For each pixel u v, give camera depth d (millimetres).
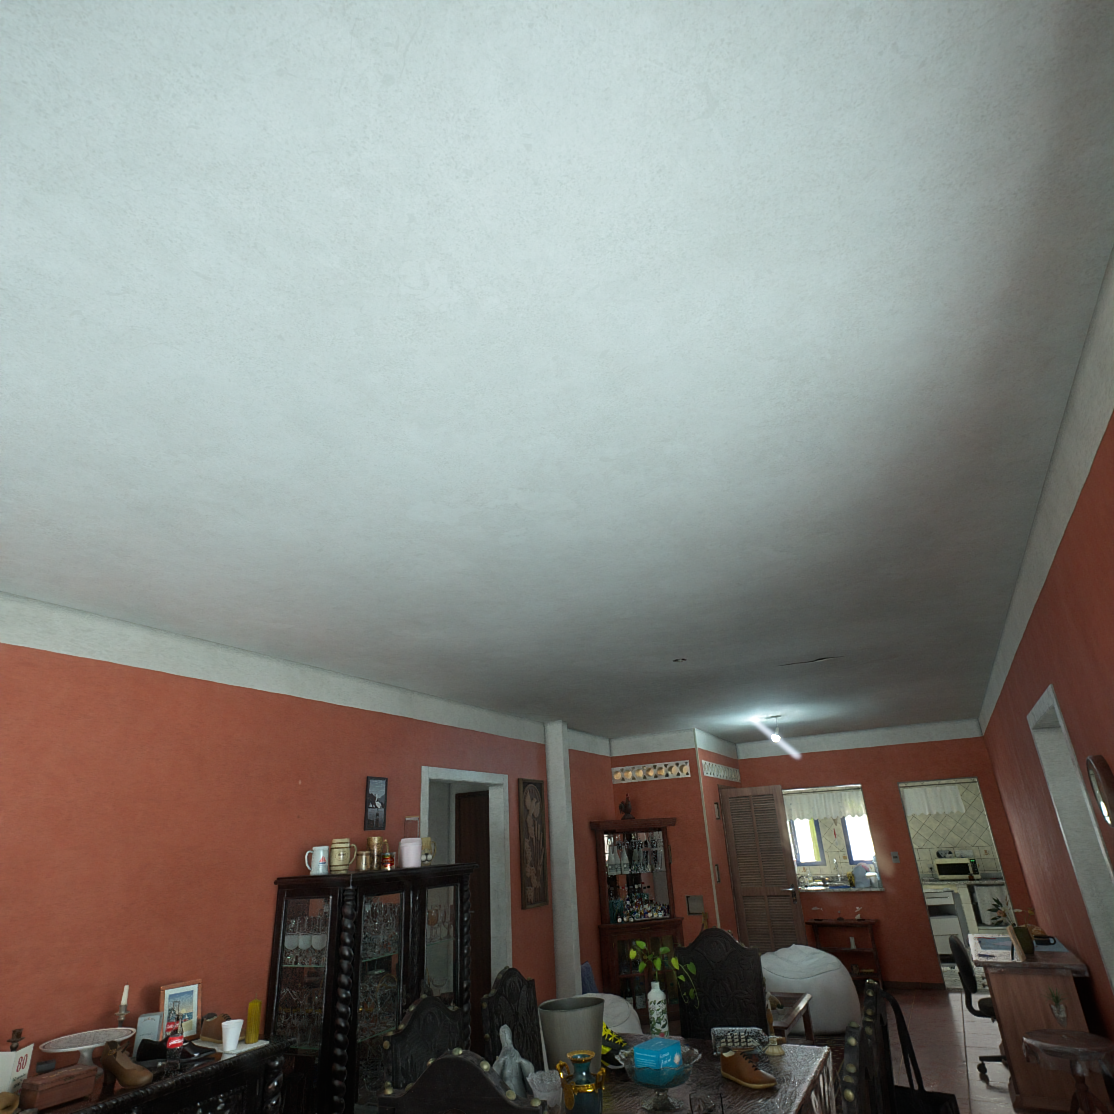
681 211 1357
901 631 4389
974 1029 6121
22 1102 2275
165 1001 3008
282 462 2132
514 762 6278
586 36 1058
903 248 1477
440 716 5453
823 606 3811
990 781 7968
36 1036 2763
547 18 1033
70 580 2904
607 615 3755
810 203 1358
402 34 1043
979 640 4711
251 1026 2879
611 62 1095
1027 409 2085
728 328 1676
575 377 1819
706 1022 3505
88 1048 2533
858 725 8328
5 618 2961
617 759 8141
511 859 5907
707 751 8098
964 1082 4896
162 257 1397
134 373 1717
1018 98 1191
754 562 3135
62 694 3092
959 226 1433
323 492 2320
